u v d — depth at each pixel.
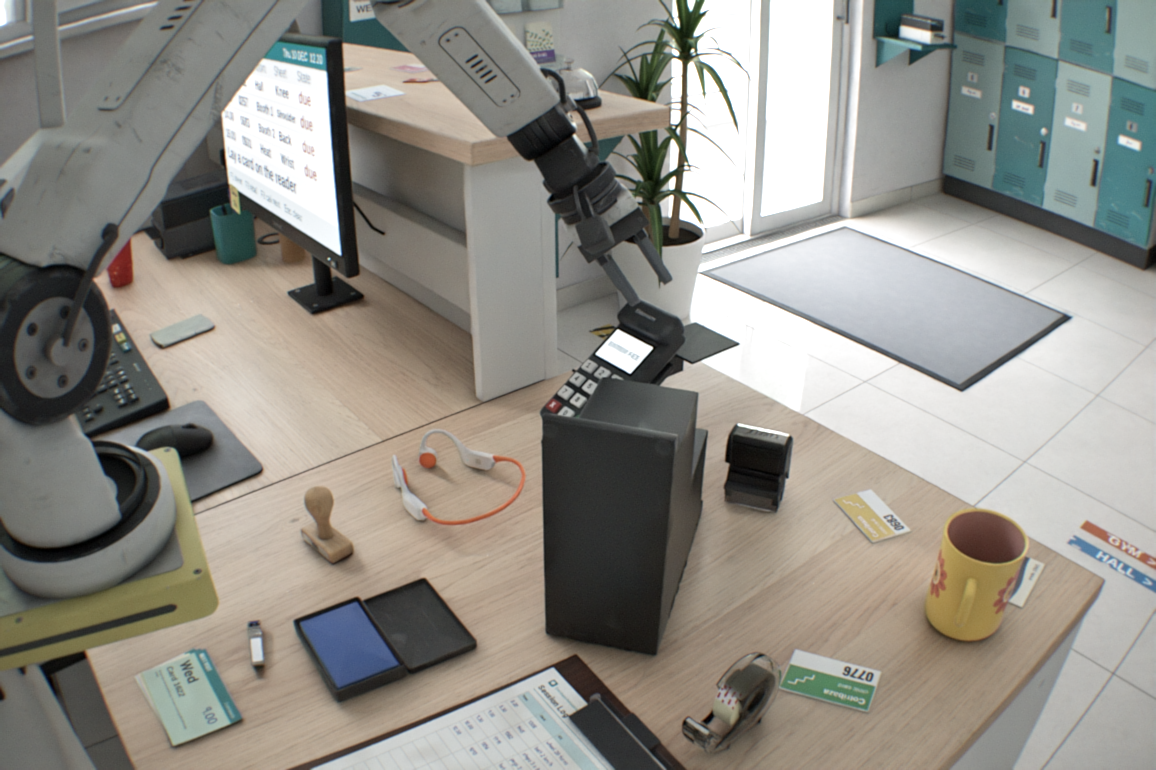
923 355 2.961
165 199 1.661
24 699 0.498
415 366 1.310
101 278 1.653
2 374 0.401
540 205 1.156
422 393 1.243
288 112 1.251
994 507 2.230
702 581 0.914
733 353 2.974
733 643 0.836
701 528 0.990
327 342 1.379
